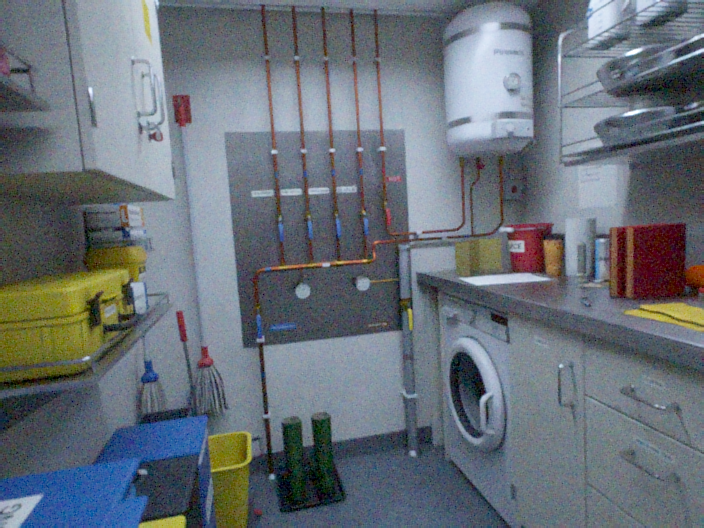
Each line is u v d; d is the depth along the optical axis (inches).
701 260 57.58
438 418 93.23
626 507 43.01
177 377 82.40
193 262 79.05
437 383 92.48
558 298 55.65
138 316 36.99
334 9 81.74
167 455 49.29
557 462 52.64
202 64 78.66
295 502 75.95
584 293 57.86
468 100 76.58
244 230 82.50
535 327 54.57
